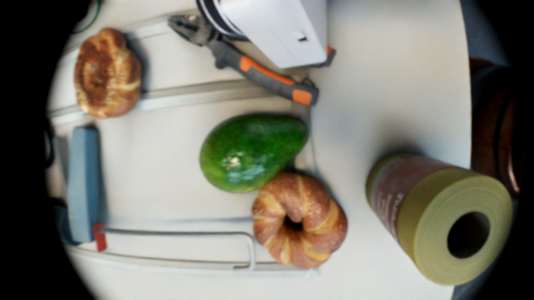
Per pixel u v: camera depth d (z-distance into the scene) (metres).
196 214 0.264
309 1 0.137
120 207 0.273
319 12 0.163
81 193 0.238
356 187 0.244
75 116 0.259
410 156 0.200
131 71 0.213
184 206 0.264
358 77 0.229
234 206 0.258
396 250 0.249
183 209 0.264
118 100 0.212
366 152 0.238
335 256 0.256
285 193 0.211
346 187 0.245
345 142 0.238
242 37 0.216
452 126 0.226
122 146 0.261
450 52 0.217
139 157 0.261
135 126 0.256
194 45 0.238
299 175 0.224
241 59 0.214
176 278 0.279
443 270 0.130
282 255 0.225
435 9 0.212
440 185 0.129
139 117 0.254
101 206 0.276
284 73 0.234
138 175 0.264
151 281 0.284
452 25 0.212
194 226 0.266
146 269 0.279
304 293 0.266
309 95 0.213
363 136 0.236
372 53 0.224
